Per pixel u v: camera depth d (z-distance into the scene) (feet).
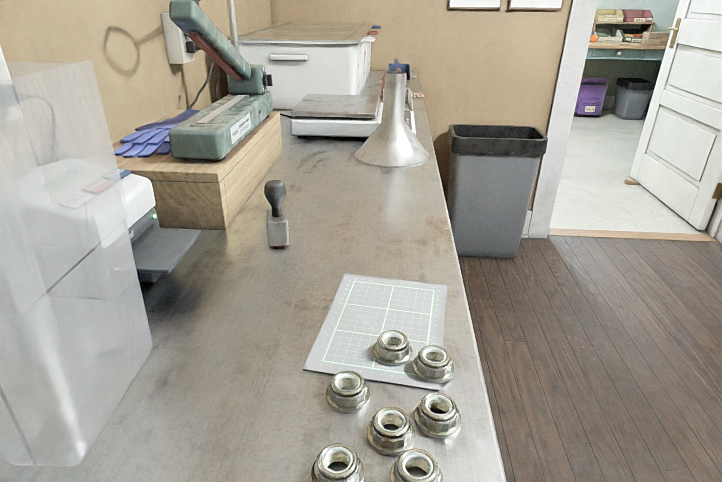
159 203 2.359
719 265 7.706
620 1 16.399
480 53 7.220
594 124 15.974
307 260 2.143
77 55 2.861
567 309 6.601
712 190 8.420
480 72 7.346
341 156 3.501
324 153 3.562
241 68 2.803
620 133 14.966
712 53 8.632
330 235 2.364
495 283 7.178
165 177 2.288
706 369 5.564
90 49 2.980
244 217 2.545
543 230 8.420
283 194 2.148
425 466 1.186
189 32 2.254
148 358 1.565
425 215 2.585
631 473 4.349
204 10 4.700
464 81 7.425
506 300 6.783
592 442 4.646
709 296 6.912
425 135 4.033
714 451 4.565
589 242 8.385
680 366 5.605
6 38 2.337
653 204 9.925
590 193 10.445
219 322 1.737
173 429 1.312
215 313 1.786
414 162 3.330
